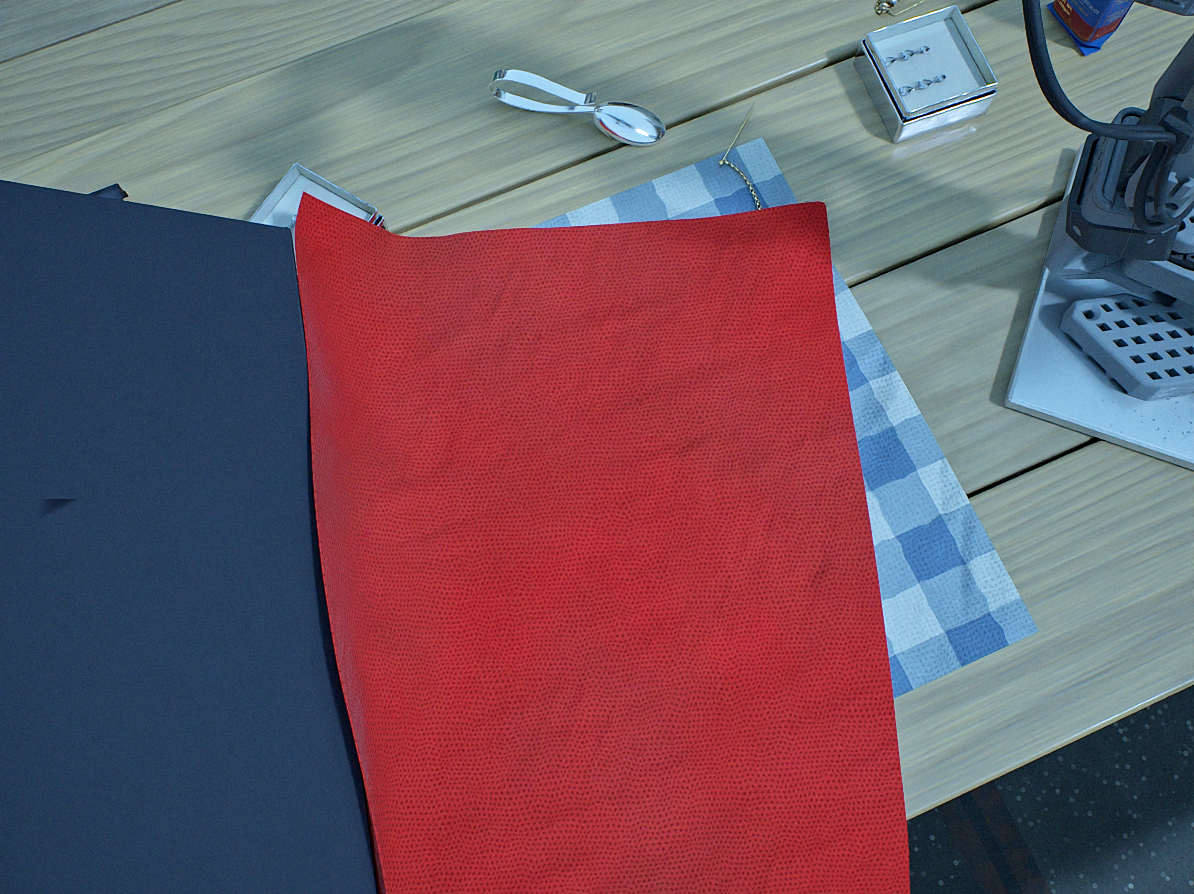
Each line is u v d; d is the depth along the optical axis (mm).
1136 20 662
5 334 461
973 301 612
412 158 639
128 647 449
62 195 496
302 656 493
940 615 563
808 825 534
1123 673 555
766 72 654
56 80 1005
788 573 568
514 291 613
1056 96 414
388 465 573
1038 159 636
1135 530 575
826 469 583
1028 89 649
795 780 540
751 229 618
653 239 622
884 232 624
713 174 634
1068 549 573
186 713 454
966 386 598
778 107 647
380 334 603
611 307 610
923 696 552
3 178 638
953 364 602
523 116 647
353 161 639
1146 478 583
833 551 571
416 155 640
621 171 636
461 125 645
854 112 646
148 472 478
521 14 666
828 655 556
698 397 595
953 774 542
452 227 627
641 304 611
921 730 548
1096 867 1254
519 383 598
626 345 604
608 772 541
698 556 571
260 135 644
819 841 532
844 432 589
